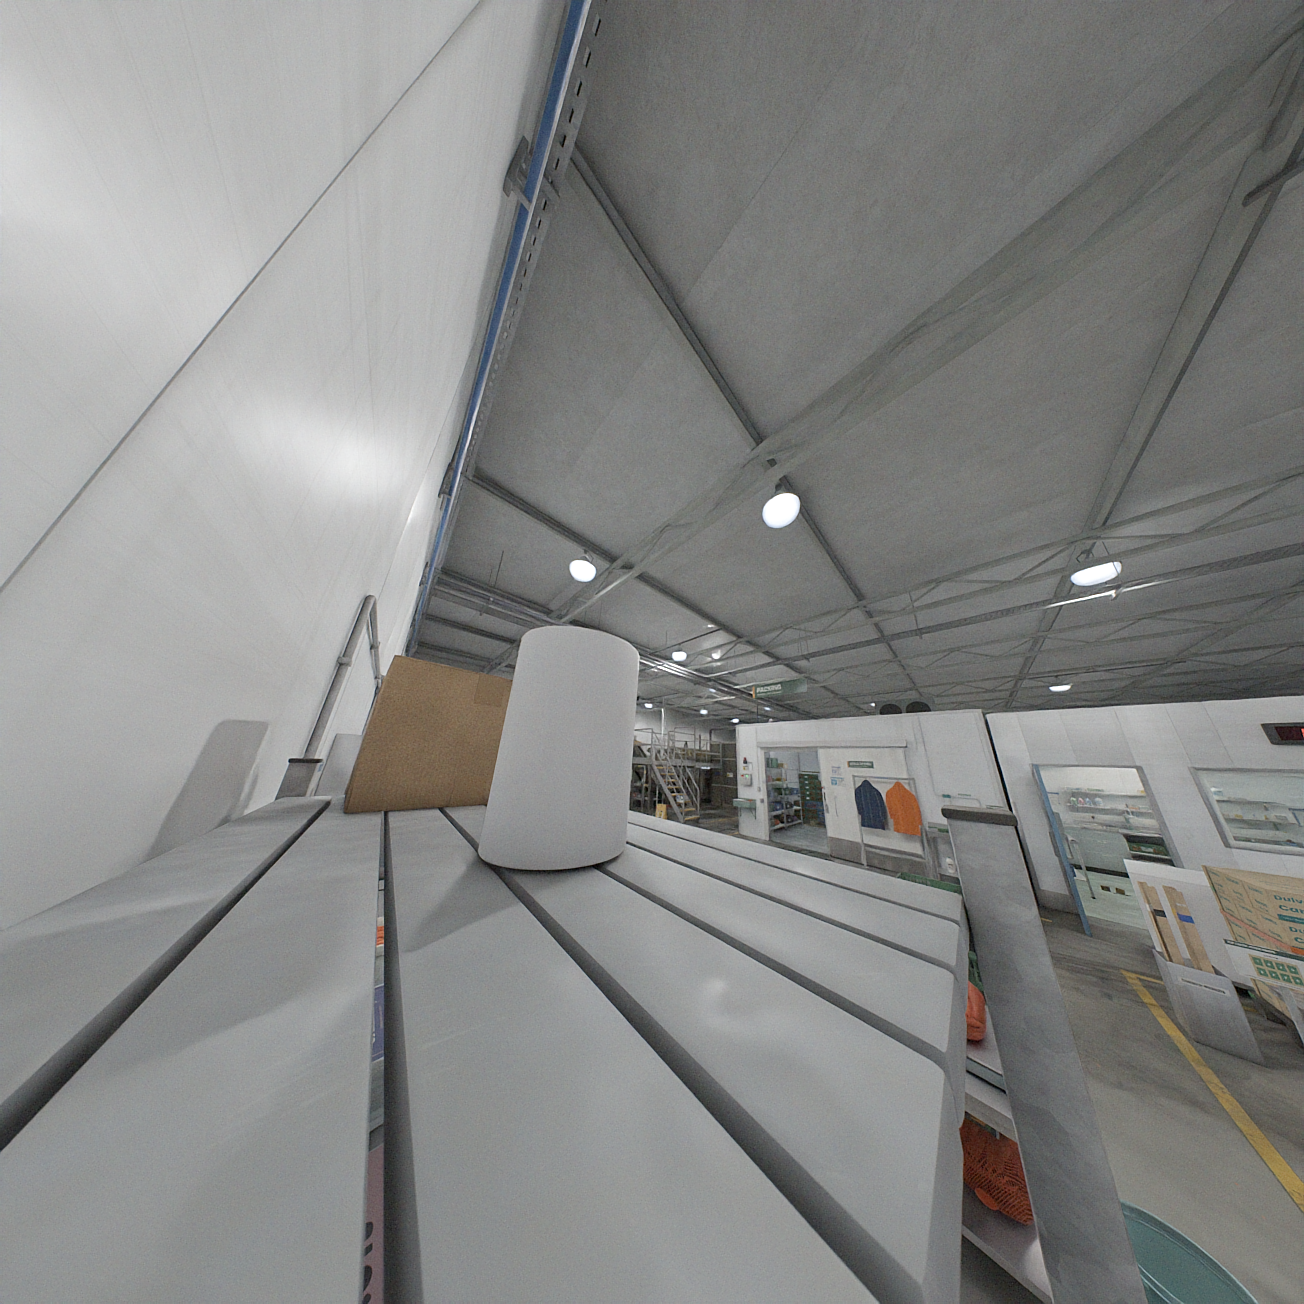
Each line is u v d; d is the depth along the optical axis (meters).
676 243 2.008
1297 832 5.167
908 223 1.894
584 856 0.237
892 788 5.700
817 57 1.464
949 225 1.894
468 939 0.143
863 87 1.523
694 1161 0.067
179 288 0.167
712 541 4.676
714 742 13.917
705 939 0.152
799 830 8.916
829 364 2.570
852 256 2.025
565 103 1.007
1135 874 3.145
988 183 1.754
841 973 0.131
